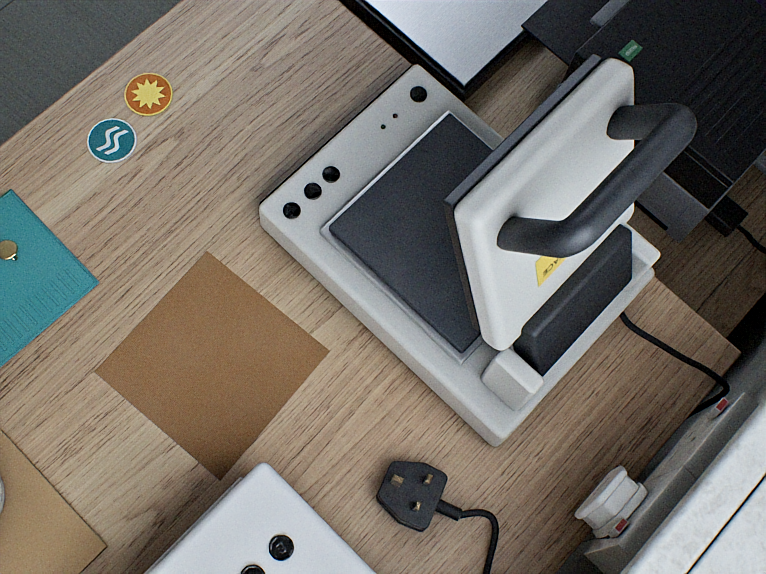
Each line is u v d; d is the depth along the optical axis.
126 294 0.869
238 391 0.846
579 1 1.091
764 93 0.983
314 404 0.846
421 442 0.840
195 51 0.953
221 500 0.728
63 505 0.803
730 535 0.630
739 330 1.297
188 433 0.831
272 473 0.732
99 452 0.823
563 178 0.653
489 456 0.840
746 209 1.108
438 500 0.801
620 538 0.687
